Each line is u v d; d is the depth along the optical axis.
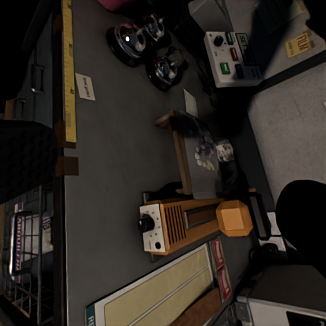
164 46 0.637
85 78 0.345
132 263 0.311
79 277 0.246
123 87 0.419
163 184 0.428
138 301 0.296
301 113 0.716
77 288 0.241
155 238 0.313
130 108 0.416
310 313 0.402
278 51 0.789
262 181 0.750
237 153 0.826
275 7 0.812
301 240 0.063
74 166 0.283
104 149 0.333
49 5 0.614
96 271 0.264
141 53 0.444
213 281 0.466
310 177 0.681
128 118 0.402
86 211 0.278
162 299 0.332
